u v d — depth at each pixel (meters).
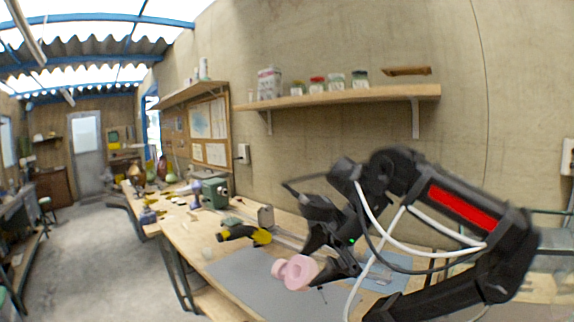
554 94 0.284
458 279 0.219
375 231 0.856
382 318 0.298
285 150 1.137
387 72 0.605
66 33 0.984
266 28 1.087
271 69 0.959
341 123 0.897
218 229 0.993
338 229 0.323
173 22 1.488
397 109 0.726
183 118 1.950
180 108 2.037
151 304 1.181
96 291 1.112
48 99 2.480
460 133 0.578
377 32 0.708
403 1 0.601
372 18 0.705
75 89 2.669
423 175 0.241
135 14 1.203
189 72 1.805
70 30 1.022
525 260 0.117
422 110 0.662
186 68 1.846
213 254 0.775
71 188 3.062
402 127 0.725
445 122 0.611
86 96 3.176
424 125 0.666
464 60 0.515
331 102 0.841
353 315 0.450
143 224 1.086
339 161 0.361
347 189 0.342
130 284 1.344
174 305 1.228
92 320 0.800
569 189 0.261
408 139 0.716
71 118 3.016
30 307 0.503
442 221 0.653
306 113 1.010
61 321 0.617
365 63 0.773
